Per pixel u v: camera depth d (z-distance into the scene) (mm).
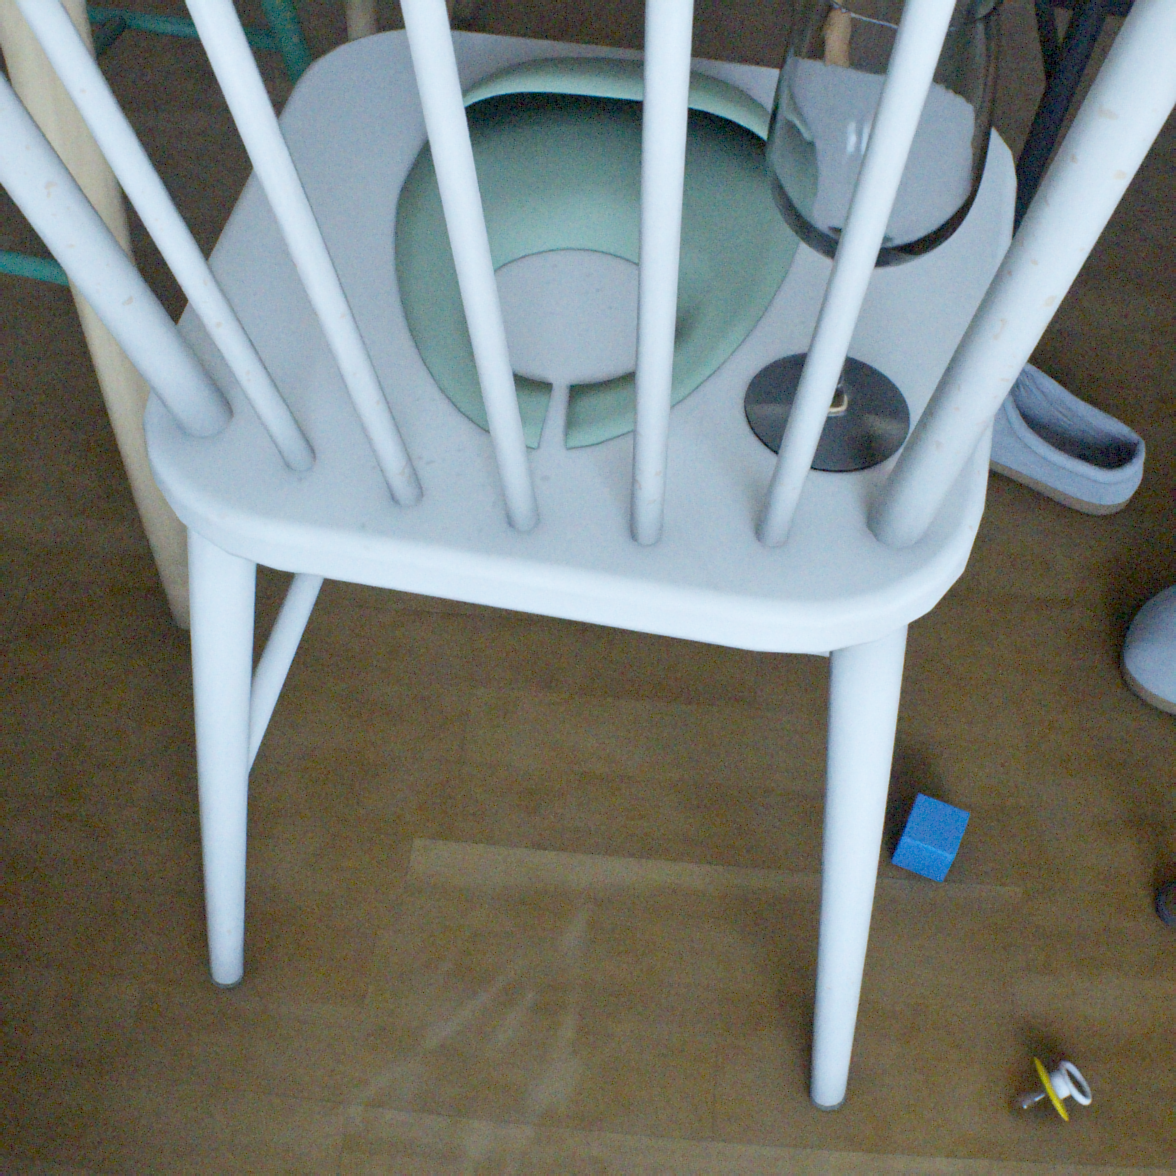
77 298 870
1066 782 1059
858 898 761
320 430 646
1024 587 1172
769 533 596
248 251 724
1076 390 1314
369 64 831
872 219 391
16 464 1248
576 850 1025
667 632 609
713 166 766
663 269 420
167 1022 941
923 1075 923
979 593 1168
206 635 724
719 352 676
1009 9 1735
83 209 503
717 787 1057
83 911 990
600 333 686
